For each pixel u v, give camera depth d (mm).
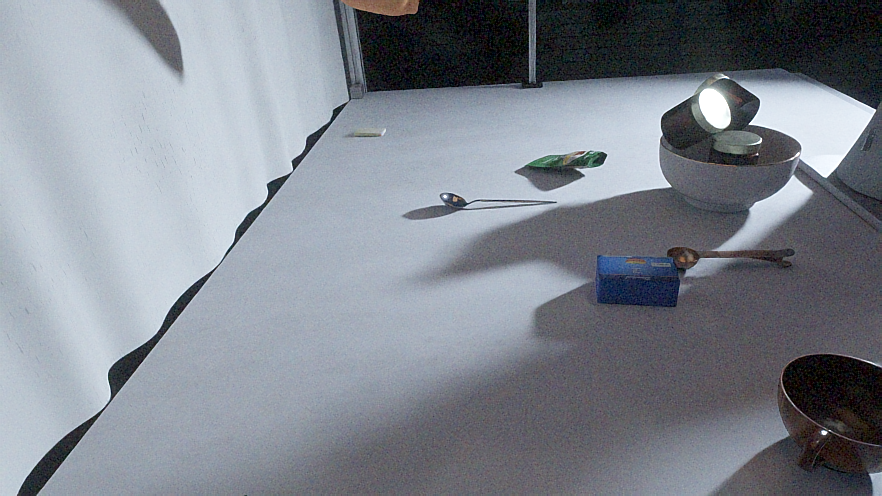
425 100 1662
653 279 707
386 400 615
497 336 696
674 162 903
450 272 831
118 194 694
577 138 1284
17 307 544
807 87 1487
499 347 677
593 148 1222
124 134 717
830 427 526
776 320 682
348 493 517
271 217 1043
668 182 952
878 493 477
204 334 745
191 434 594
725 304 716
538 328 703
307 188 1150
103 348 689
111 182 680
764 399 576
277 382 654
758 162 983
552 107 1506
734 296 729
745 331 669
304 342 714
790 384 538
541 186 1071
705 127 910
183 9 859
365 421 591
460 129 1404
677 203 968
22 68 564
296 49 1366
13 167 563
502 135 1341
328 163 1267
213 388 653
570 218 950
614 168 1119
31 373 565
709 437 540
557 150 1228
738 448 527
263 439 581
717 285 753
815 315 684
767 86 1522
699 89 979
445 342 693
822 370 540
